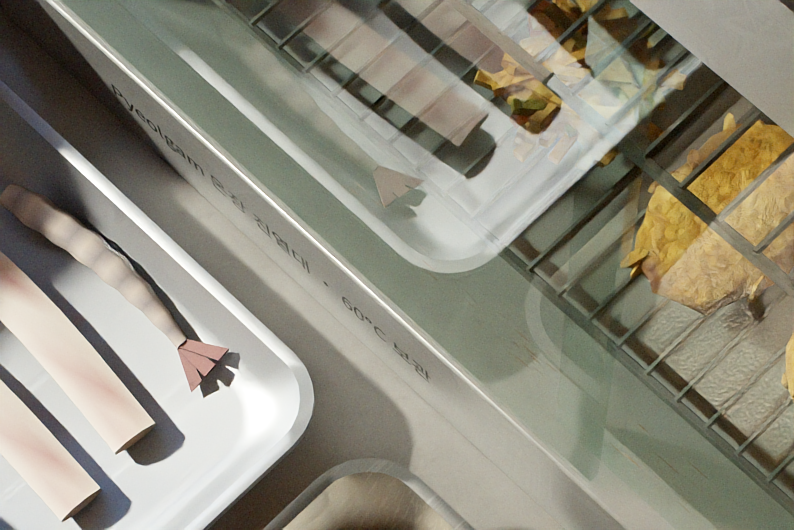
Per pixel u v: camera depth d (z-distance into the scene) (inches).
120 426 29.83
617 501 27.39
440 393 29.37
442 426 30.24
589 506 27.85
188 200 31.38
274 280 30.97
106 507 29.80
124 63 29.44
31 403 30.29
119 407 29.92
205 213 31.31
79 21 29.65
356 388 30.43
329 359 30.57
